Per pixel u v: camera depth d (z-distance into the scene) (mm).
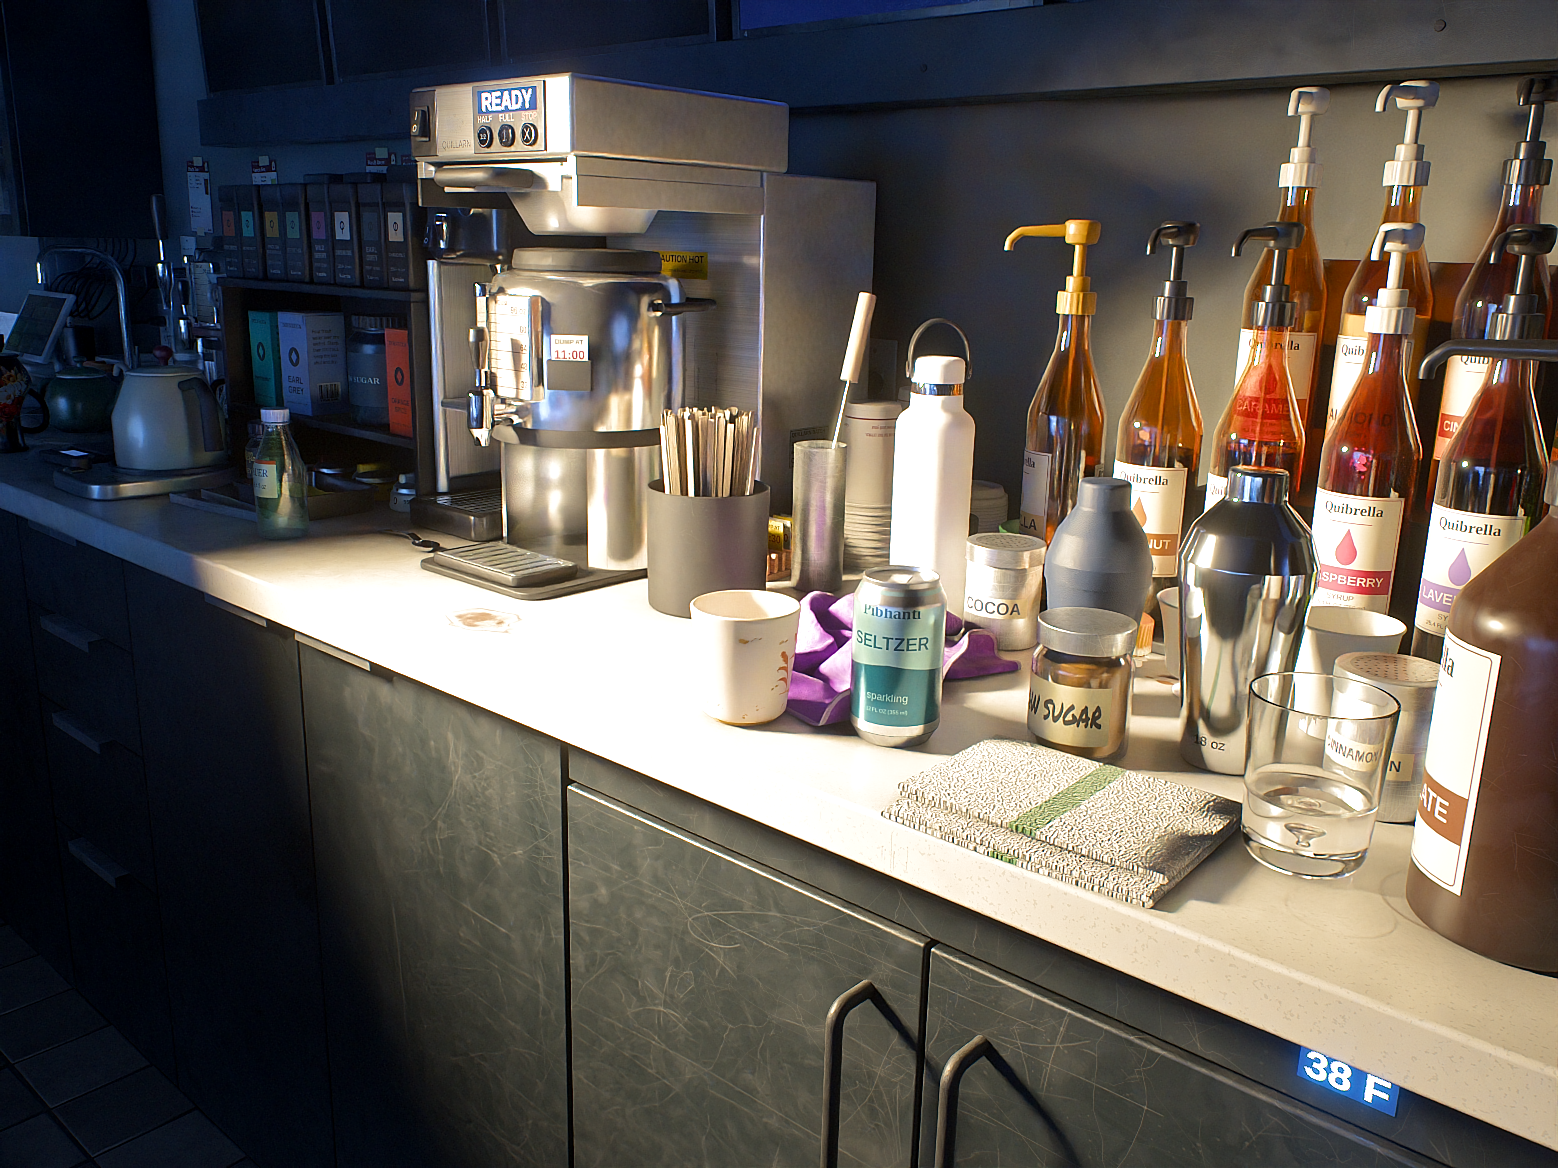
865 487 1413
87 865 1872
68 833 1958
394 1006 1360
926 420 1179
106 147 2899
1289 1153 704
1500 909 656
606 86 1192
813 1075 946
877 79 1532
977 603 1158
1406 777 816
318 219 1683
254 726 1468
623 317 1299
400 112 2174
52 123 2810
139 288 3185
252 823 1516
